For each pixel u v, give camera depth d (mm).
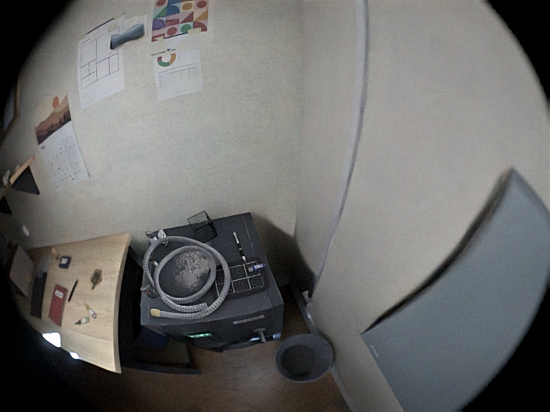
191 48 376
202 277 512
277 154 696
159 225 695
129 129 443
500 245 63
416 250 272
